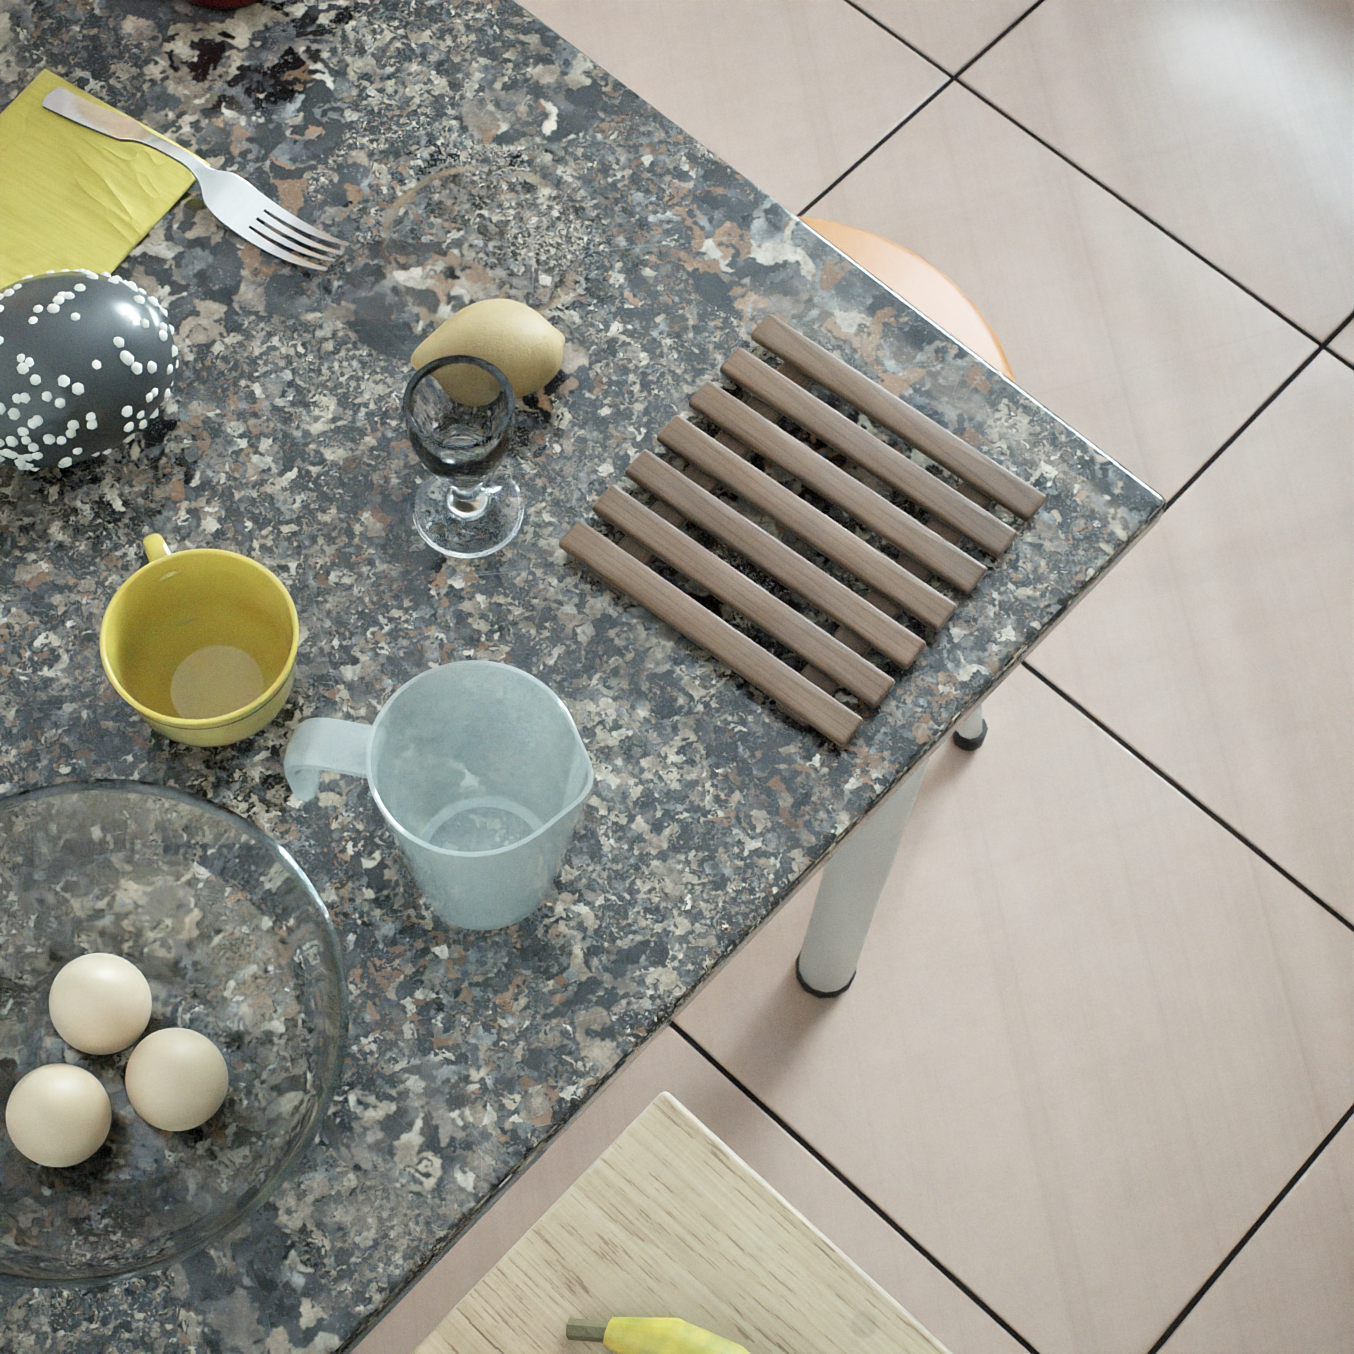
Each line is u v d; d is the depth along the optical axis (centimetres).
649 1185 94.2
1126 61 222.7
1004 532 112.8
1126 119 219.8
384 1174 100.1
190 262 119.5
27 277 111.6
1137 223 214.9
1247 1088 180.8
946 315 155.0
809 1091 179.7
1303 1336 172.9
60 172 121.3
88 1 126.4
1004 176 216.7
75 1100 95.4
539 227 121.0
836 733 108.1
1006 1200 176.6
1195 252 213.9
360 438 115.4
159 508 113.5
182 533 112.9
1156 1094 180.4
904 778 109.5
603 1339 90.8
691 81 220.3
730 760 108.7
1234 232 214.7
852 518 114.3
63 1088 95.3
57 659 109.9
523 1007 103.4
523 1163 100.7
